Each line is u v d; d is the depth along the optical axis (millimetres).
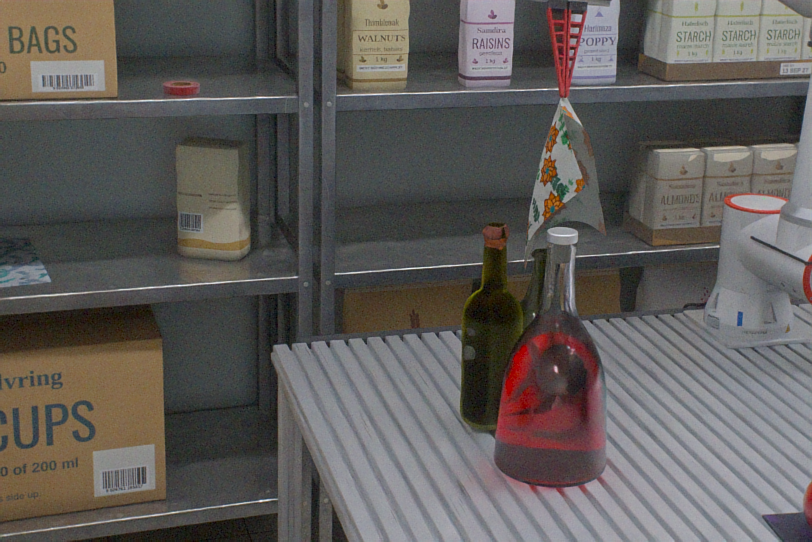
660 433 1880
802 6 2062
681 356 2159
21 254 2810
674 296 3141
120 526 2767
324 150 2678
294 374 2034
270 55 3105
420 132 3274
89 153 3037
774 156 3054
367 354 2120
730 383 2060
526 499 1681
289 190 3163
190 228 2805
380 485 1729
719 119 3531
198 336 3239
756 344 2208
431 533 1595
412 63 3037
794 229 2071
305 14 2590
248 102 2605
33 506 2751
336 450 1793
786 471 1783
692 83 2911
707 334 2258
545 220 1898
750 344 2204
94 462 2768
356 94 2672
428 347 2176
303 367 2066
